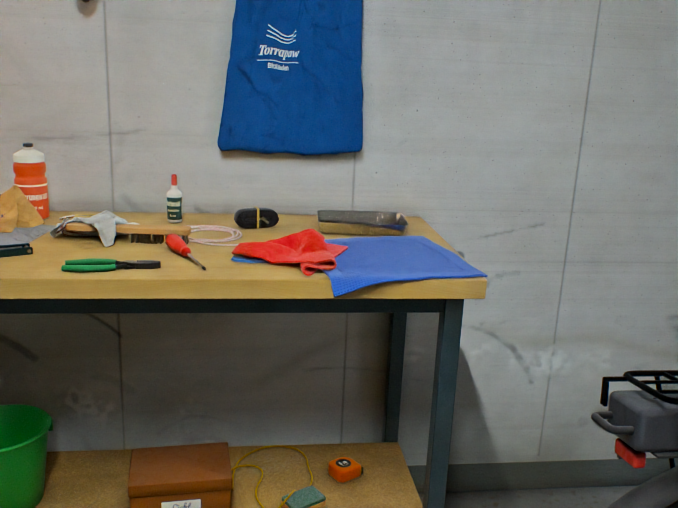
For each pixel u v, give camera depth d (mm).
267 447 2033
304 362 2054
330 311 1448
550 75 1911
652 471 2317
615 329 2153
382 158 1917
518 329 2111
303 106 1811
